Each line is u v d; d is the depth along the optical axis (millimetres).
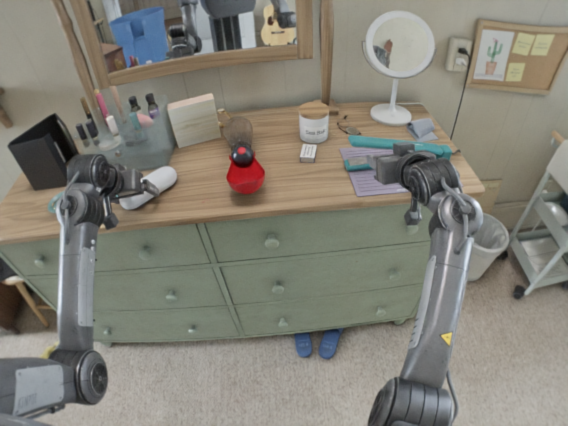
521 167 1355
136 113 747
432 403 328
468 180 775
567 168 942
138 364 1295
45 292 950
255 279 965
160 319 1114
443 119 1150
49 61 827
